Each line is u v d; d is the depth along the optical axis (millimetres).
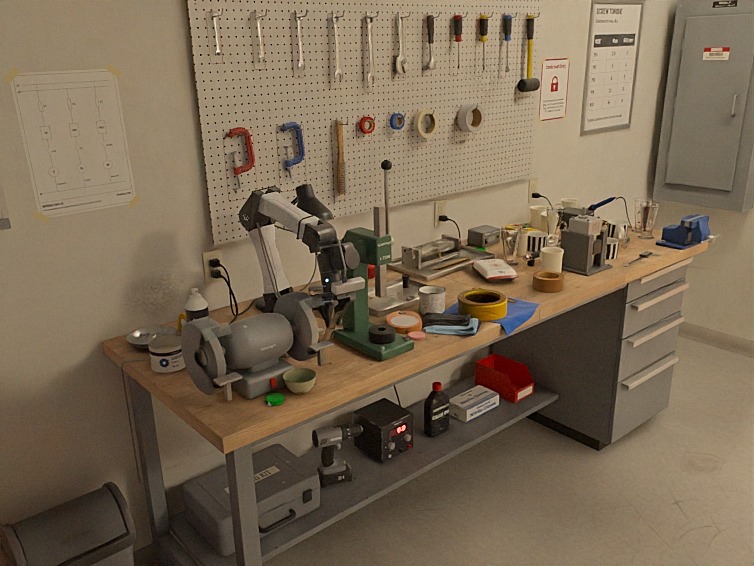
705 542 2545
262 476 2393
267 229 2006
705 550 2506
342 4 2390
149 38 2019
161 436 2371
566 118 3432
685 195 3910
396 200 2783
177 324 2255
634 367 3000
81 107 1944
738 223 3862
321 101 2431
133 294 2178
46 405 2087
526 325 2295
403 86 2660
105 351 2136
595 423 3070
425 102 2755
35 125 1880
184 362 1781
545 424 3309
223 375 1691
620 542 2550
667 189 3981
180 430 2415
